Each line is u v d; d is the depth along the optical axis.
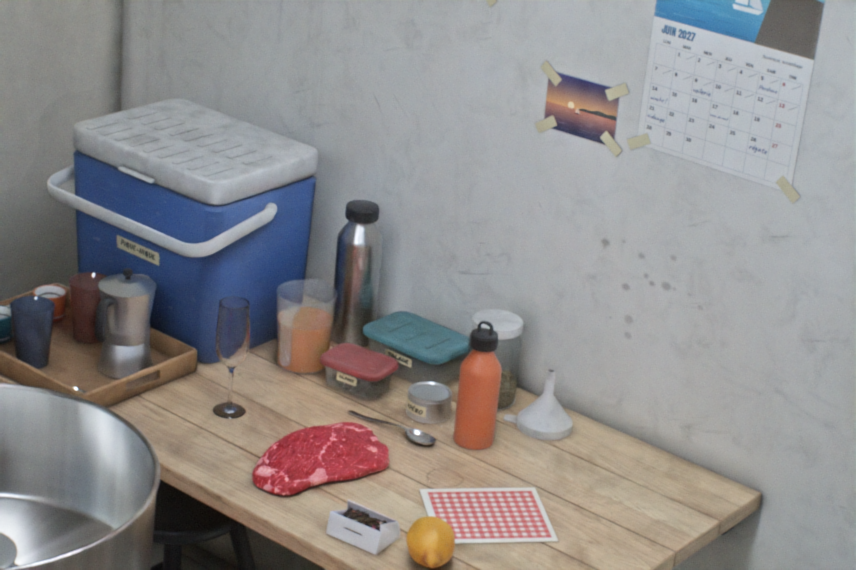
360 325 3.541
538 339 3.408
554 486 3.131
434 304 3.553
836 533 3.101
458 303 3.512
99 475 2.623
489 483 3.122
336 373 3.394
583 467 3.201
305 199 3.482
